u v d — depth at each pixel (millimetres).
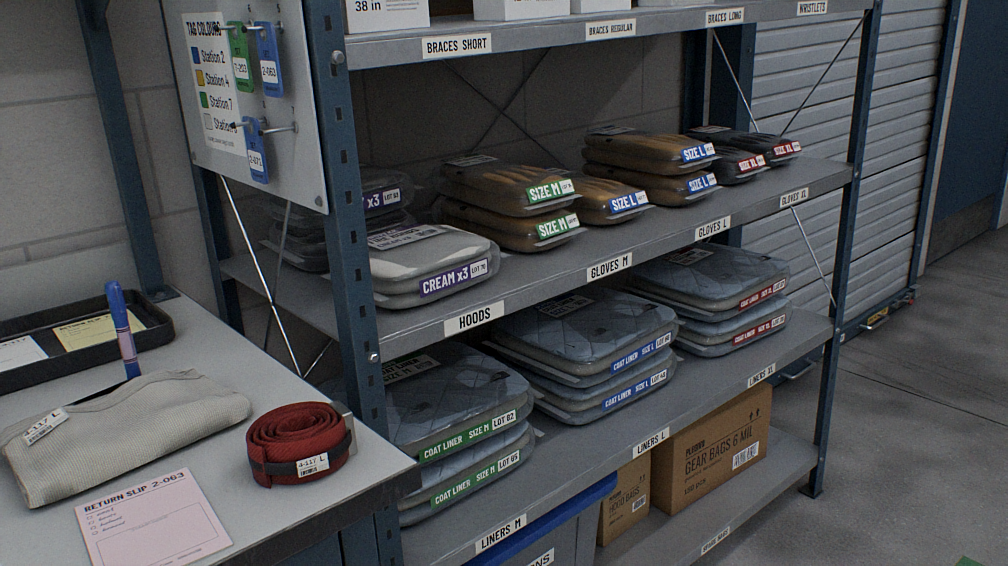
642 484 1818
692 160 1487
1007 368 2751
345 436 791
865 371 2773
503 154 1741
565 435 1520
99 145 1198
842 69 2542
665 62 2028
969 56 3382
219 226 1339
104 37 1117
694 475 1875
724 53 2116
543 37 1082
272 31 864
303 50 868
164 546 685
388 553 1129
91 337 1103
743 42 2076
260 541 690
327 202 932
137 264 1243
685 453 1825
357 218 953
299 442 747
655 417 1568
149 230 1226
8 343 1095
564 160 1873
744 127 2179
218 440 847
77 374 1010
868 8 1659
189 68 1147
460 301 1135
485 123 1685
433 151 1613
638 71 1968
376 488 762
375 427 1054
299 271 1284
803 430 2437
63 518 731
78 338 1102
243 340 1087
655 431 1524
